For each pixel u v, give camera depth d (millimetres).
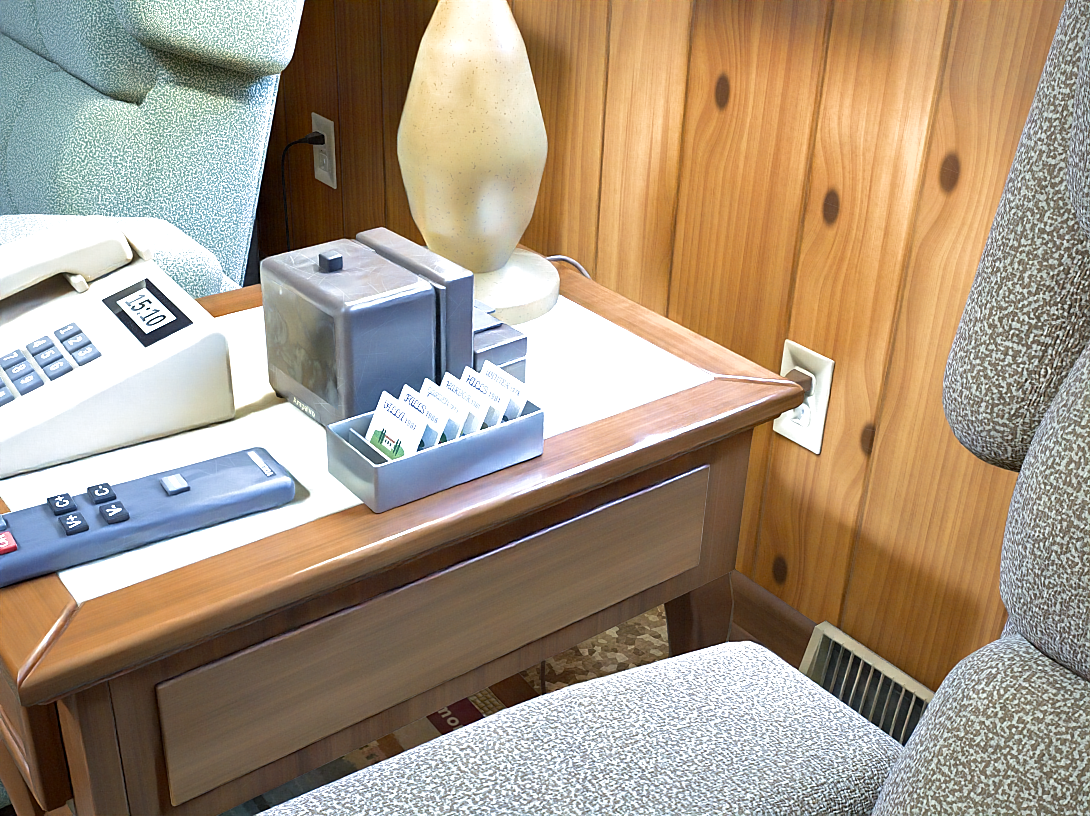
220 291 1160
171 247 1121
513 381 833
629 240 1584
